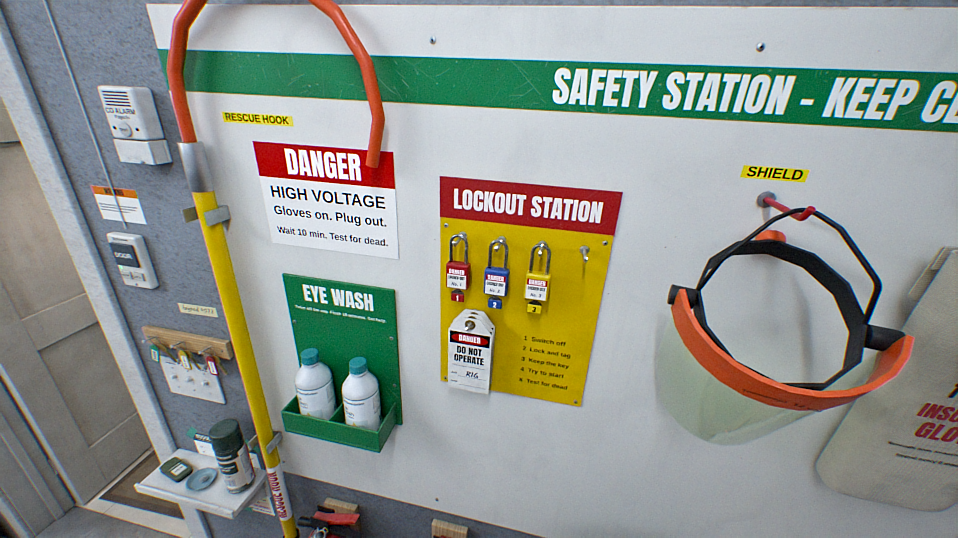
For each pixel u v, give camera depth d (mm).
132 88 627
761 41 441
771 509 701
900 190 468
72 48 658
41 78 696
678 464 707
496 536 936
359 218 646
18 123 729
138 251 790
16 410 1493
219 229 688
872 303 398
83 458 1703
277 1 555
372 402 732
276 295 757
